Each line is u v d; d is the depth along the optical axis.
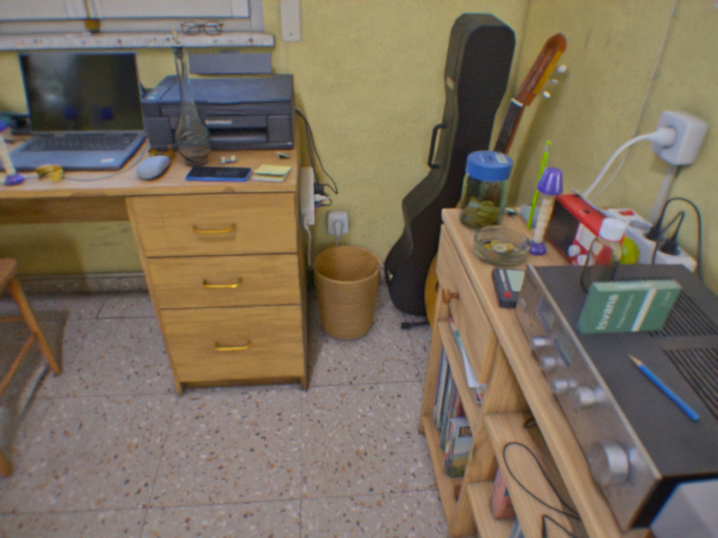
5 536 1.204
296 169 1.280
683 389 0.540
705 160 0.881
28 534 1.211
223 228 1.254
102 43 1.496
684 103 0.926
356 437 1.486
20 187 1.160
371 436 1.491
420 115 1.766
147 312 1.946
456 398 1.233
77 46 1.493
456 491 1.230
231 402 1.585
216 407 1.566
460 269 0.971
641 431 0.492
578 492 0.548
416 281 1.833
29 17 1.495
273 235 1.278
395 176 1.890
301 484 1.354
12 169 1.161
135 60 1.357
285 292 1.383
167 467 1.384
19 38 1.481
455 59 1.375
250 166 1.286
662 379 0.552
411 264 1.775
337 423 1.527
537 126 1.560
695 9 0.884
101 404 1.562
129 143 1.363
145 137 1.419
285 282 1.364
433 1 1.560
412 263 1.772
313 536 1.235
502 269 0.883
